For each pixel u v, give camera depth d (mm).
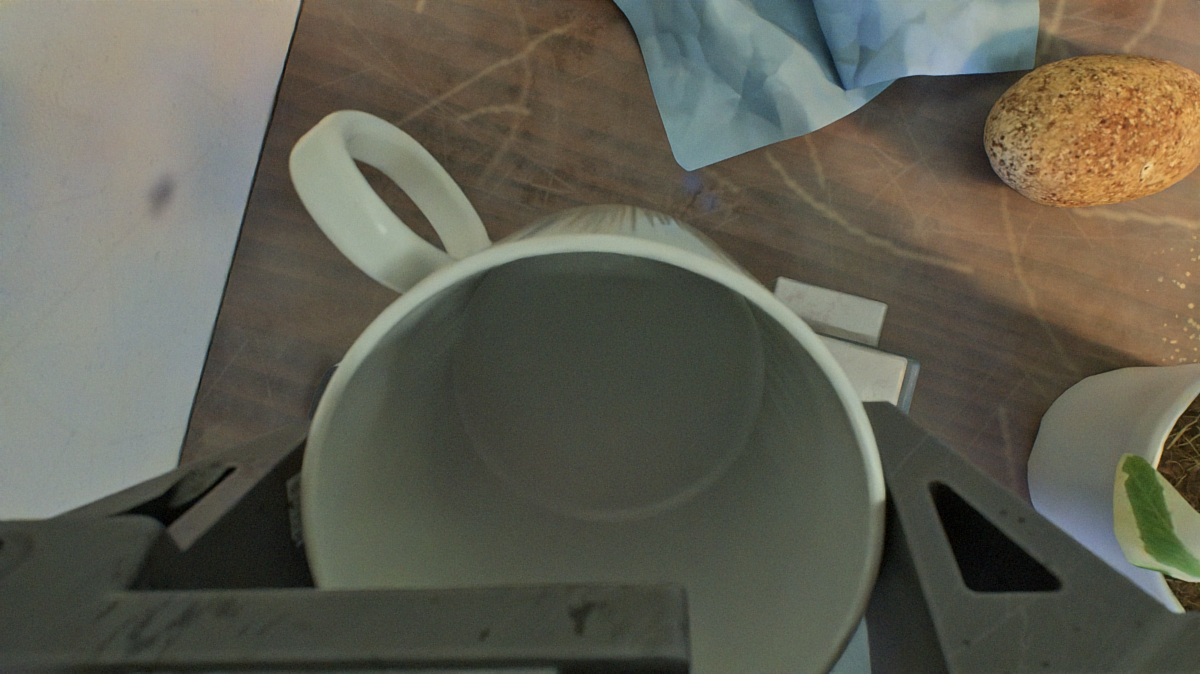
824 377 112
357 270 417
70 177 293
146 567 83
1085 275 403
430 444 174
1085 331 403
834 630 118
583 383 200
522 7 417
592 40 415
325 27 420
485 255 106
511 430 204
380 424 141
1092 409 364
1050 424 391
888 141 408
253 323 419
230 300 419
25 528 85
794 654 124
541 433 204
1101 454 338
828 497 132
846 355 312
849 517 121
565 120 415
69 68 279
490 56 417
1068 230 404
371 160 150
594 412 202
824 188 409
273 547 111
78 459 340
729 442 202
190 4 335
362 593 76
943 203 407
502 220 415
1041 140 355
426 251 118
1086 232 404
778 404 176
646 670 72
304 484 115
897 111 408
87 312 322
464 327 198
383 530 140
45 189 283
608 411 201
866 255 407
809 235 409
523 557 178
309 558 117
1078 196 365
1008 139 364
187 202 370
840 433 120
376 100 419
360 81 419
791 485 155
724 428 201
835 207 409
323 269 418
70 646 75
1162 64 356
